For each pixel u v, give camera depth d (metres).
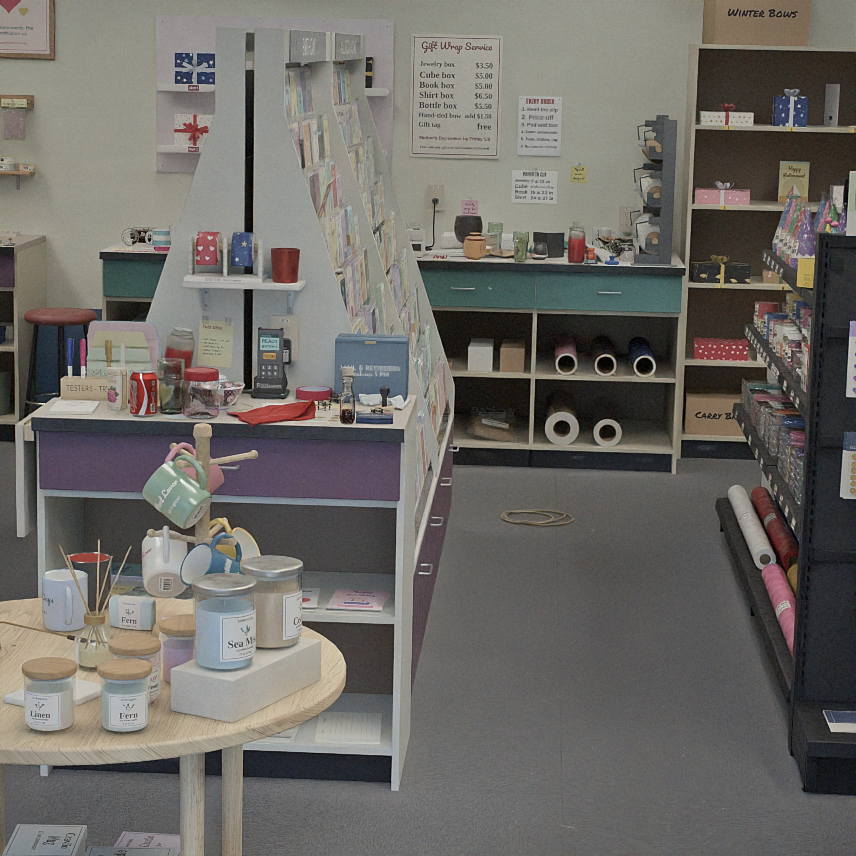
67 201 9.782
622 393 9.787
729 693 5.998
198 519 3.666
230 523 5.506
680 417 9.402
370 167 7.622
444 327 9.778
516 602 6.932
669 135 8.855
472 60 9.554
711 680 6.118
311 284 5.413
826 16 9.437
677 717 5.771
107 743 3.165
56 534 5.212
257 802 5.053
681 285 8.926
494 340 9.776
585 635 6.559
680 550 7.707
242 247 5.301
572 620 6.728
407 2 9.530
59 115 9.712
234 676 3.280
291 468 5.002
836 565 5.388
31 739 3.175
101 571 3.877
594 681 6.083
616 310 8.961
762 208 9.216
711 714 5.803
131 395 5.003
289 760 5.214
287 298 5.420
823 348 5.277
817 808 5.097
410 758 5.390
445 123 9.612
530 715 5.759
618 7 9.482
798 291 6.608
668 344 9.601
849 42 9.452
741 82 9.501
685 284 9.293
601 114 9.572
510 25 9.523
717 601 7.001
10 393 9.952
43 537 5.089
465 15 9.526
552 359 9.516
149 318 5.453
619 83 9.542
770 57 9.474
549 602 6.941
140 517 5.517
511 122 9.601
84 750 3.142
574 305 8.967
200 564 3.689
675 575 7.337
